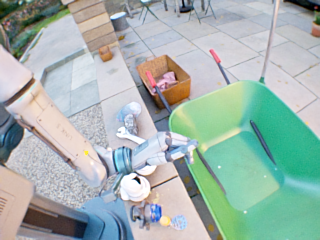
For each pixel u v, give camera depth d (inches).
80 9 48.97
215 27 106.32
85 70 100.72
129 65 92.92
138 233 21.98
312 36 84.20
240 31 97.93
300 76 64.41
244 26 101.99
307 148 26.22
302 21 99.07
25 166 56.10
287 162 30.36
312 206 21.22
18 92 7.91
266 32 93.21
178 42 100.01
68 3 45.41
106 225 34.24
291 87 61.48
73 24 180.65
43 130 9.72
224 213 24.97
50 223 24.48
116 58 55.88
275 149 33.16
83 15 50.71
